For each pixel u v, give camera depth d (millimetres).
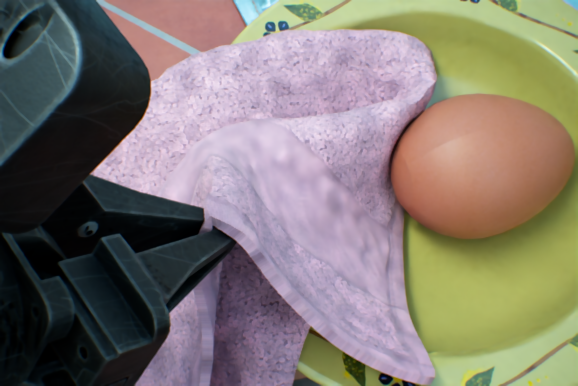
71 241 289
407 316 398
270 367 369
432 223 410
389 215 426
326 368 372
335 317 357
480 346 401
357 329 364
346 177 399
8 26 186
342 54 419
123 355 243
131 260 255
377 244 416
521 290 425
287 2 438
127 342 244
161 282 278
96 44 185
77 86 180
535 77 449
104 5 506
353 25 442
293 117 412
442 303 425
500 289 428
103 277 255
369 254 408
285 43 411
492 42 450
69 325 238
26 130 181
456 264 435
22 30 187
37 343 237
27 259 253
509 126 398
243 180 357
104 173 395
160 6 506
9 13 186
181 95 397
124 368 250
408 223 444
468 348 400
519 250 436
